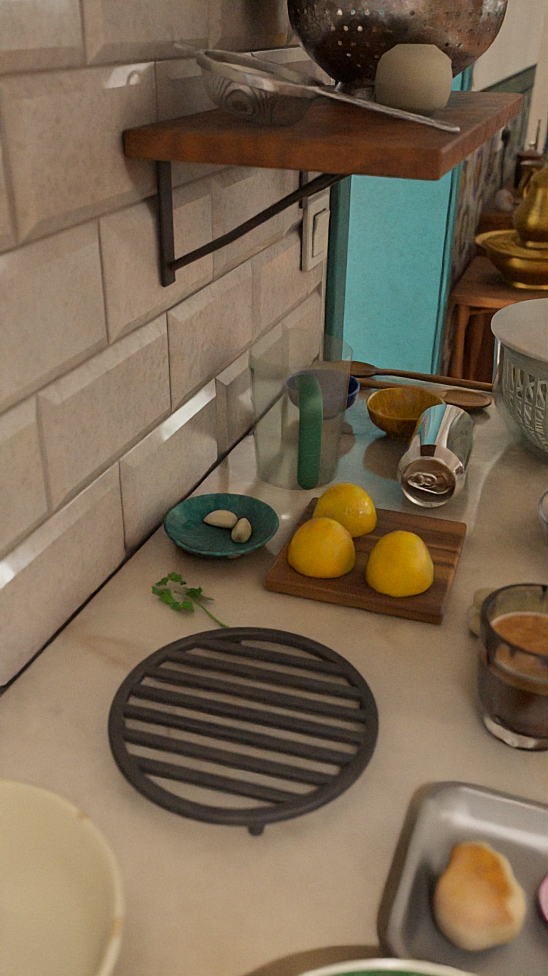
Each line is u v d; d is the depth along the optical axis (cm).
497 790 52.1
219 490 88.3
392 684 63.4
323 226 110.3
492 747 58.1
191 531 79.5
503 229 254.5
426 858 49.0
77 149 59.1
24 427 59.1
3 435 57.3
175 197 74.7
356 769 53.9
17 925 45.0
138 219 68.9
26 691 62.2
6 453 57.7
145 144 63.5
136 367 72.7
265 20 84.9
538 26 315.8
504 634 57.8
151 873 49.3
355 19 75.4
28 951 43.9
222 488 88.7
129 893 48.2
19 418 58.9
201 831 51.8
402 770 56.2
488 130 75.0
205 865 49.8
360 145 58.4
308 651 64.5
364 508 77.9
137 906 47.5
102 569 73.3
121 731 56.5
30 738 58.2
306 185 66.5
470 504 86.6
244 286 92.0
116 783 54.9
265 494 87.7
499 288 225.4
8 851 46.5
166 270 73.4
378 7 74.3
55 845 45.4
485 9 76.4
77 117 58.5
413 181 203.1
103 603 71.4
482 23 77.1
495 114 77.7
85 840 43.6
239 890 48.4
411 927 45.6
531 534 81.8
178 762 56.5
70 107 57.5
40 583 64.5
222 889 48.5
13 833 46.3
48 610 66.2
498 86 243.7
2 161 52.3
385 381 114.8
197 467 88.8
